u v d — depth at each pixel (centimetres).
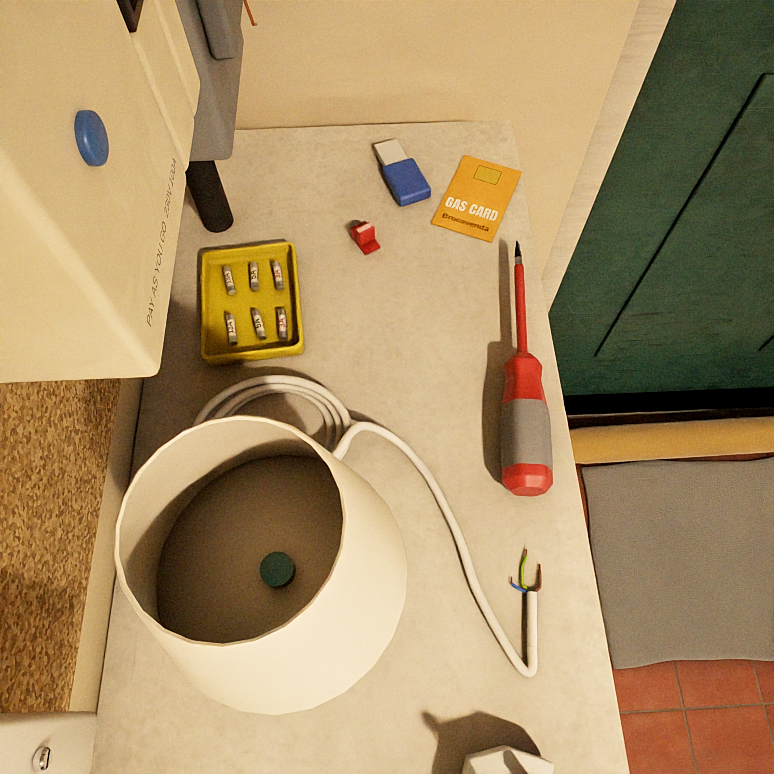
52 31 14.3
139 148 19.6
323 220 52.1
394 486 41.8
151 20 21.0
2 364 19.4
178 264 50.3
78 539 31.5
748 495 129.9
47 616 28.2
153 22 21.2
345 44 56.2
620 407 141.0
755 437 128.7
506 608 38.3
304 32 55.0
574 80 60.5
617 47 57.4
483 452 42.8
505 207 52.4
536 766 32.6
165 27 22.7
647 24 58.6
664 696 114.0
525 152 68.7
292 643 20.3
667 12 57.5
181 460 24.6
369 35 55.5
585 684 36.3
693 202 83.2
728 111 70.6
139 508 23.1
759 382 138.5
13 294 16.1
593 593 38.6
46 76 14.0
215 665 20.6
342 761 34.7
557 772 34.4
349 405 44.5
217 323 47.4
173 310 48.3
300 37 55.4
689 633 117.9
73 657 30.4
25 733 18.8
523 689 36.3
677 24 60.7
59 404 30.2
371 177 54.2
